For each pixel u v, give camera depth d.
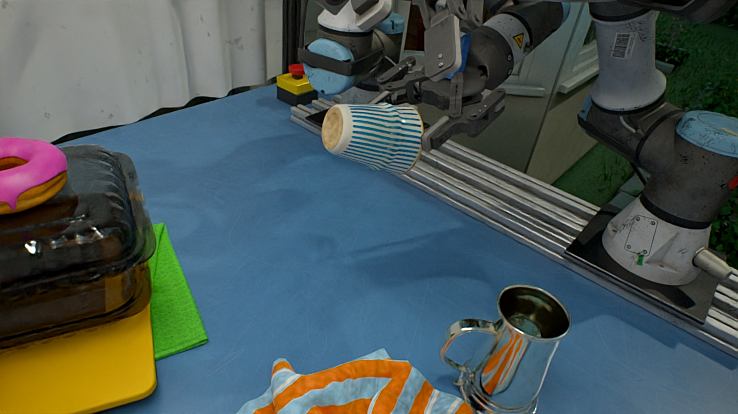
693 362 0.559
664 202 0.588
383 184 0.822
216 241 0.661
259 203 0.744
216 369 0.496
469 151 0.887
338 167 0.855
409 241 0.700
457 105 0.482
